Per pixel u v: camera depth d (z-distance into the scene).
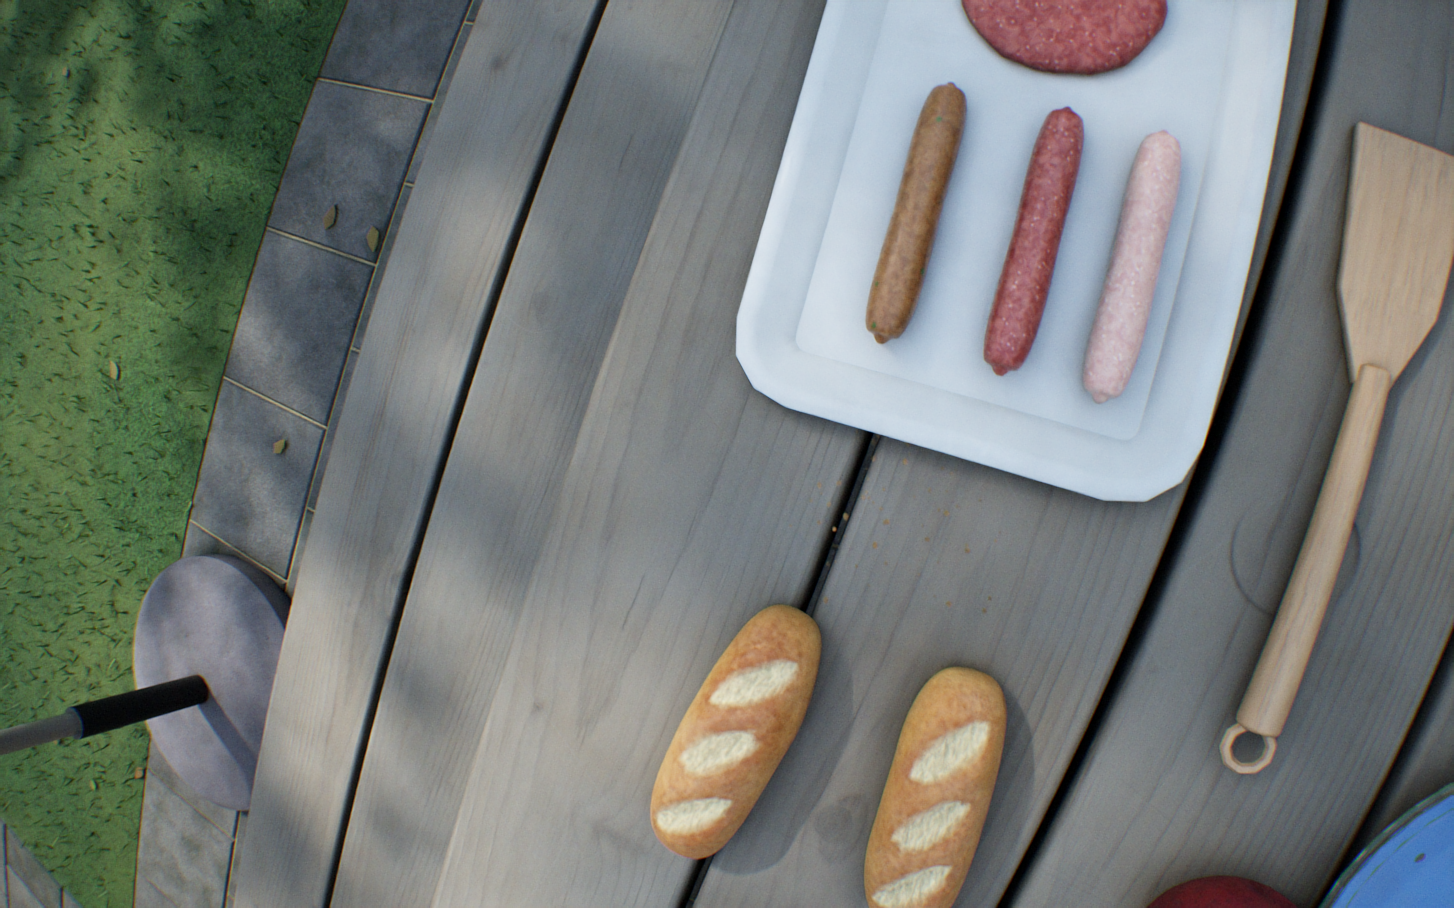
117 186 1.630
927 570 0.392
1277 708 0.324
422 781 0.836
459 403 0.825
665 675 0.432
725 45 0.423
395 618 0.850
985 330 0.380
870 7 0.389
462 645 0.819
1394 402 0.326
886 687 0.398
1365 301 0.321
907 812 0.357
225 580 1.415
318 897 0.888
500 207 0.806
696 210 0.427
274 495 1.466
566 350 0.783
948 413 0.379
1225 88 0.342
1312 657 0.337
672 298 0.431
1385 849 0.300
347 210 1.414
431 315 0.830
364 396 0.856
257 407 1.480
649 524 0.435
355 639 0.861
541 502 0.791
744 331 0.405
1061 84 0.367
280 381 1.461
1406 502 0.324
